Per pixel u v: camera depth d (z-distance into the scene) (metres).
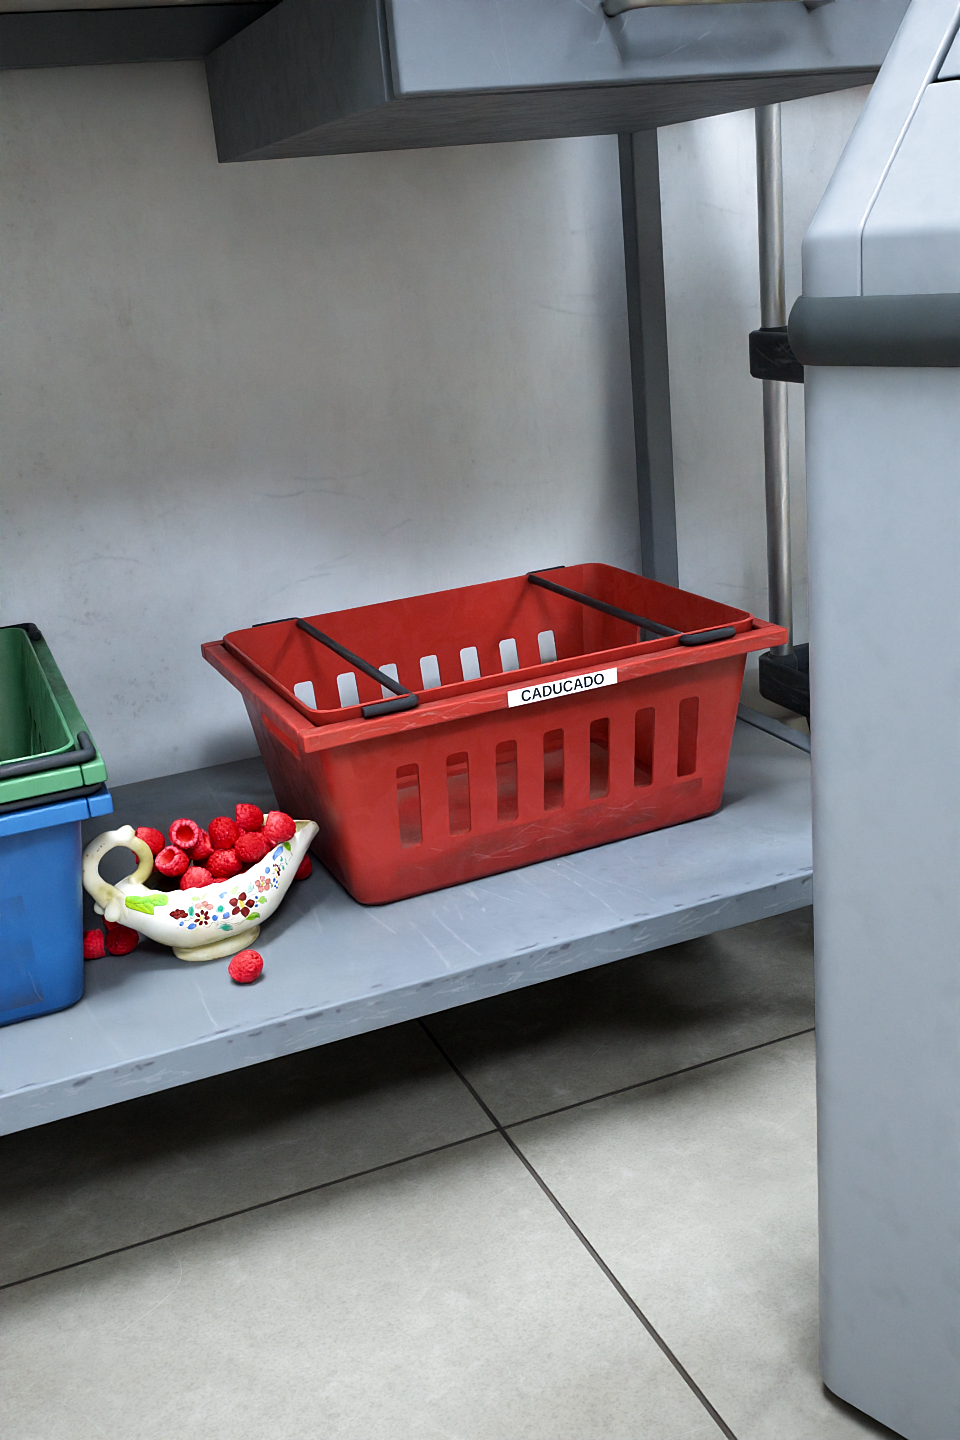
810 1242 0.974
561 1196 1.044
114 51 1.202
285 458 1.402
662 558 1.525
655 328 1.451
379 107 0.873
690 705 1.235
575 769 1.114
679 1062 1.195
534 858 1.132
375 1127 1.147
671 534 1.522
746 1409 0.843
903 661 0.652
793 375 1.390
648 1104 1.143
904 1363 0.778
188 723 1.436
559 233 1.445
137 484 1.355
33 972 0.957
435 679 1.525
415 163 1.373
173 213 1.303
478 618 1.327
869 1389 0.804
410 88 0.817
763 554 1.638
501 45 0.829
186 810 1.318
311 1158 1.115
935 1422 0.773
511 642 1.547
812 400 0.652
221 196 1.315
